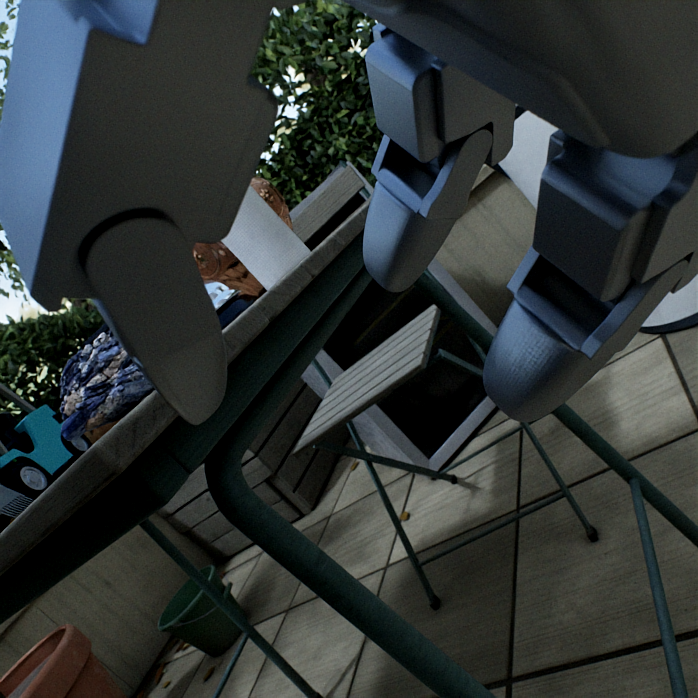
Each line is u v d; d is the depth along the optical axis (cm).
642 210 9.0
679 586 83.1
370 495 191.6
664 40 5.7
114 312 8.0
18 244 7.4
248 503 30.4
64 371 31.1
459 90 12.5
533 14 5.4
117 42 5.7
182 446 25.3
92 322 333.0
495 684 93.4
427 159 13.8
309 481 225.4
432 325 112.0
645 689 75.1
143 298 8.1
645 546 60.4
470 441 169.2
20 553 23.7
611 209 9.2
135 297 8.0
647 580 87.7
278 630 163.4
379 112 14.2
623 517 101.4
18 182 7.3
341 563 167.3
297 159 267.4
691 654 74.4
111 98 6.0
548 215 10.6
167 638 223.0
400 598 131.5
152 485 23.2
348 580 31.3
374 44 13.0
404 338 119.5
